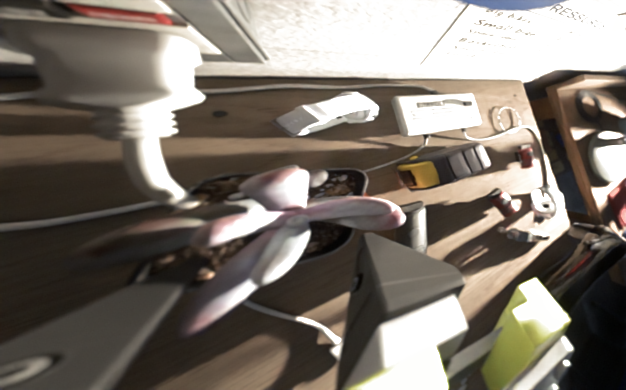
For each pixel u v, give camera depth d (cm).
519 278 32.1
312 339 18.3
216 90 18.2
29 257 12.5
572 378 120.0
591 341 136.7
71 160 13.9
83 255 5.8
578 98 56.0
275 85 20.5
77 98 6.4
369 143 24.5
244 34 9.1
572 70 45.2
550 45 27.1
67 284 12.9
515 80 42.9
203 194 8.4
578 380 117.8
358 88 25.0
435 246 26.1
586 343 136.6
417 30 17.5
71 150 14.0
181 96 7.7
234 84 19.2
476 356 7.3
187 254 7.9
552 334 7.3
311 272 19.2
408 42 19.3
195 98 8.0
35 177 13.1
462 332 6.6
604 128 61.6
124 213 14.6
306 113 17.5
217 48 9.5
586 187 50.6
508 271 31.3
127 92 6.9
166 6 6.7
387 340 5.8
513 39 23.0
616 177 55.4
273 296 17.6
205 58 10.0
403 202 25.1
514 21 19.1
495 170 34.4
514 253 32.7
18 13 5.7
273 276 6.8
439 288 7.4
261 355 16.5
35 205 12.9
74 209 13.6
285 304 17.9
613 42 31.2
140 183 6.9
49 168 13.4
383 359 5.4
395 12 14.7
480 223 30.5
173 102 7.6
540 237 34.7
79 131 14.3
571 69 44.0
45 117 13.8
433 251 25.8
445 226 27.4
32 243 12.6
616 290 169.5
